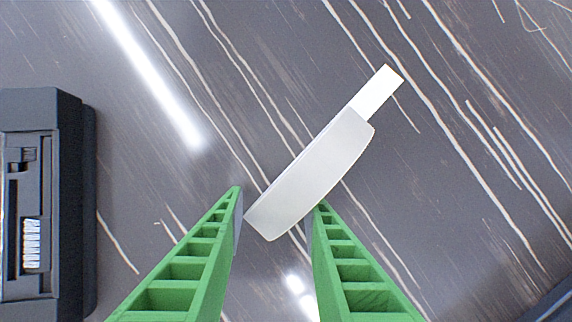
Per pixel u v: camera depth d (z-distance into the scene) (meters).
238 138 0.200
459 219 0.206
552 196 0.213
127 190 0.191
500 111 0.216
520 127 0.216
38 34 0.196
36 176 0.164
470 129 0.213
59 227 0.160
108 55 0.199
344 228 0.115
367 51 0.213
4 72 0.193
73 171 0.175
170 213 0.192
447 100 0.214
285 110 0.204
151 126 0.196
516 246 0.208
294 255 0.196
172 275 0.092
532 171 0.214
